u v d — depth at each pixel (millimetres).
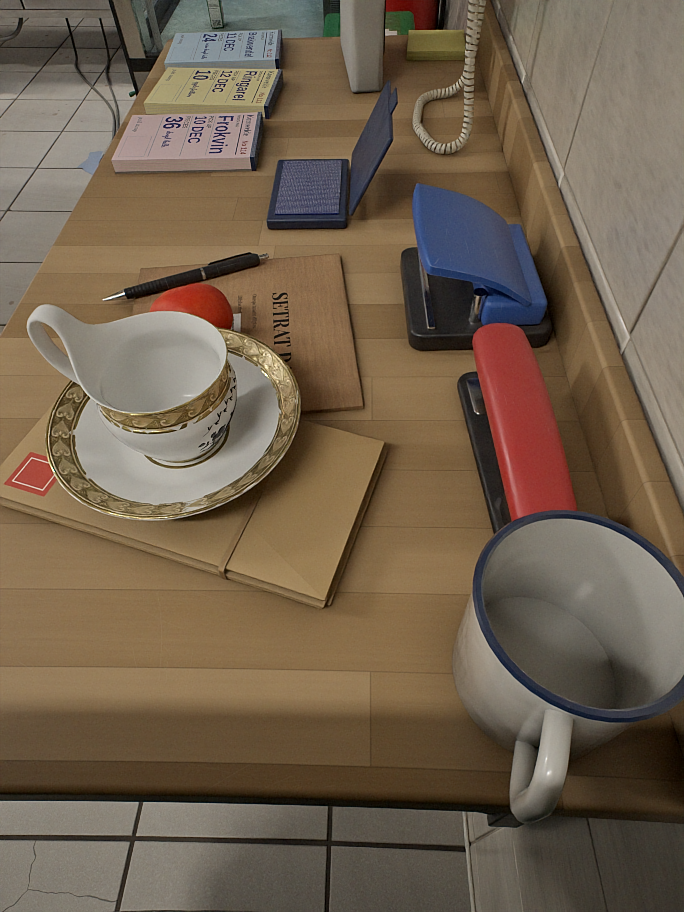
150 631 307
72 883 866
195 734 276
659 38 325
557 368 418
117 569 330
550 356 426
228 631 306
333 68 768
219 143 619
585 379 376
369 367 425
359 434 386
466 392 396
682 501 293
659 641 241
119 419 302
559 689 281
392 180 590
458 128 654
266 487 343
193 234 540
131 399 351
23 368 435
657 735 271
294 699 284
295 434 366
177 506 309
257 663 295
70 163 2230
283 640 302
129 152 611
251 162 602
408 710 279
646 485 296
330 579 308
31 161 2245
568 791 258
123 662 298
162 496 323
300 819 902
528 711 220
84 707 285
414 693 284
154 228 548
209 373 358
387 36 831
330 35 1018
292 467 351
